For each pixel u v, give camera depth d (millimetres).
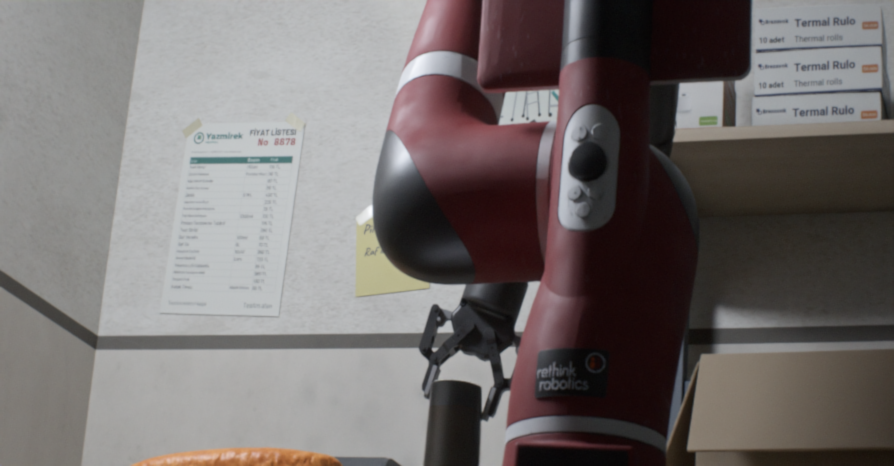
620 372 1442
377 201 1663
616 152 1518
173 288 2835
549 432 1434
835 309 2488
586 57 1556
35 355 2669
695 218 1571
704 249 2578
